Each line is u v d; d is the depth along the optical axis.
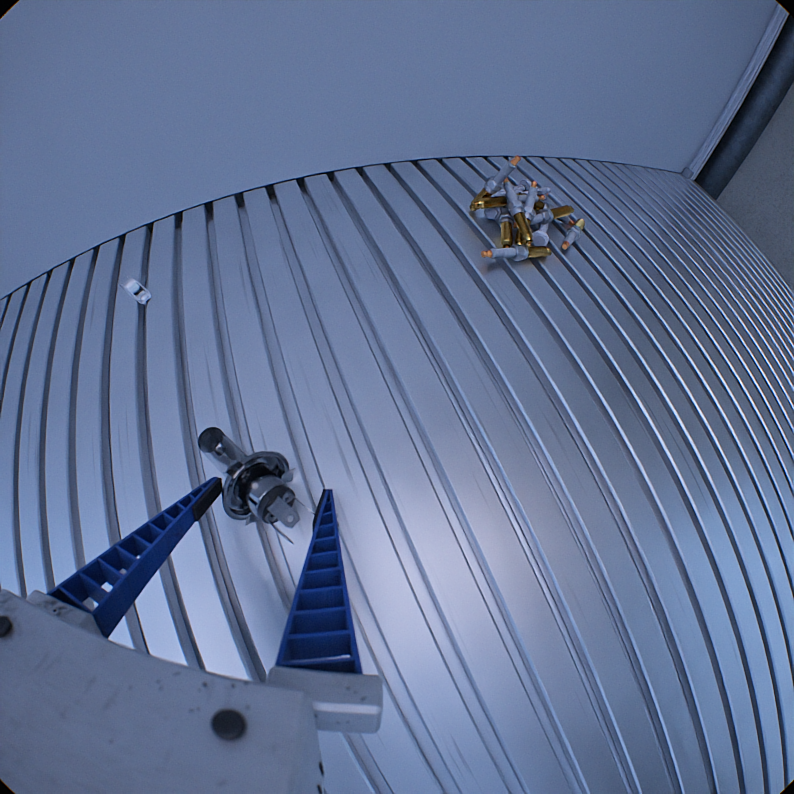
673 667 0.149
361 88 0.260
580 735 0.133
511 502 0.205
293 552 0.176
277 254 0.271
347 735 0.139
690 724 0.127
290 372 0.224
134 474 0.184
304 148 0.299
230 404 0.216
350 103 0.272
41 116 0.137
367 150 0.328
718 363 0.267
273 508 0.153
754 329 0.304
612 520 0.195
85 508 0.169
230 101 0.224
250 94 0.227
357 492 0.194
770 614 0.159
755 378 0.266
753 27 0.174
